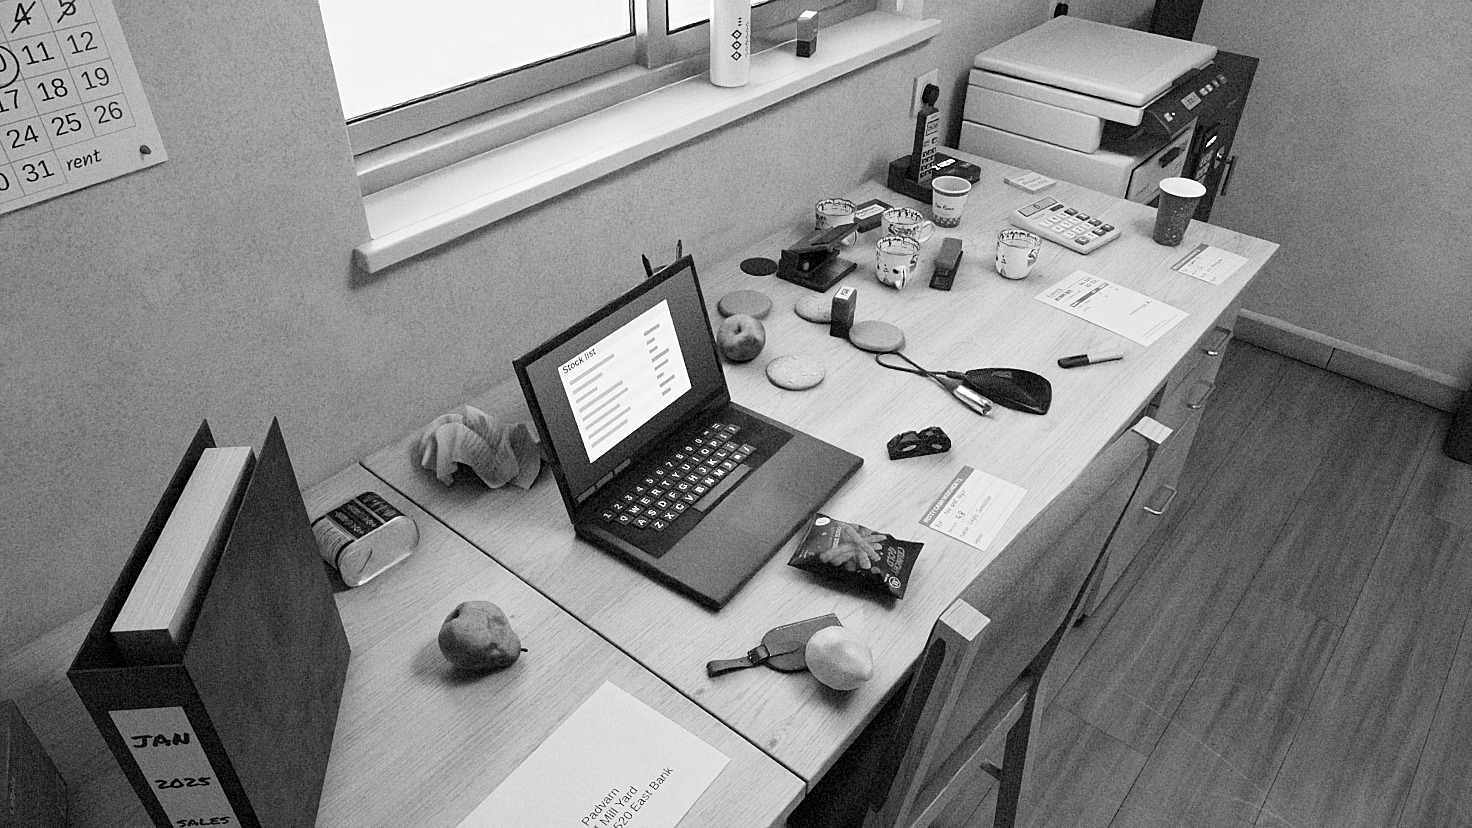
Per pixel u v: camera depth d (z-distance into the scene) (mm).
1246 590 2213
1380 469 2553
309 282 1211
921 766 1046
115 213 1012
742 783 976
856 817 1235
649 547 1210
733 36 1658
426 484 1321
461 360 1451
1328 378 2878
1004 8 2322
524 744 1008
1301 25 2567
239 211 1110
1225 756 1872
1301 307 2882
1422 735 1915
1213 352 1792
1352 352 2838
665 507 1266
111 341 1058
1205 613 2154
